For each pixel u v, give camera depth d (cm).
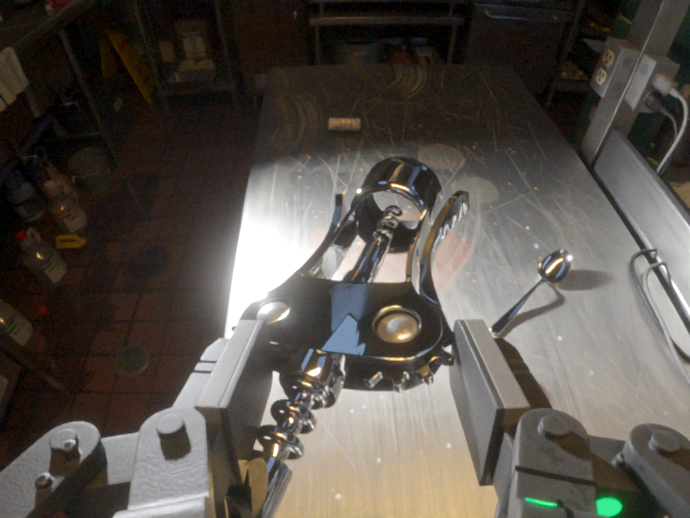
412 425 47.5
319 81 104.1
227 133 250.0
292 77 106.0
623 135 72.6
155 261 182.7
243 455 8.3
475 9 210.3
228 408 7.5
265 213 71.6
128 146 244.8
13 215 206.3
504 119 91.7
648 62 61.9
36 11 173.1
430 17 217.8
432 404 49.2
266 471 8.5
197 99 280.8
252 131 250.7
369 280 13.4
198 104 275.9
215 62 271.4
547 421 6.4
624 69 65.8
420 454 45.3
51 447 6.0
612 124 74.9
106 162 212.3
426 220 15.4
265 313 12.7
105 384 143.7
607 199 73.7
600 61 69.4
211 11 269.6
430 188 16.4
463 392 9.5
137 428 133.3
